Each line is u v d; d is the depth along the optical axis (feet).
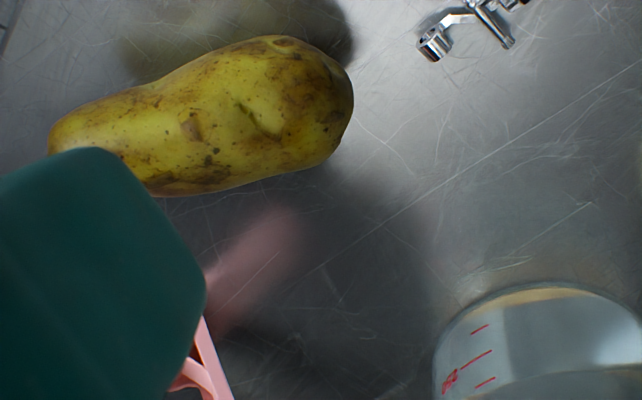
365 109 1.001
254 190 1.078
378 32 0.944
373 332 1.211
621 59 0.948
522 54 0.950
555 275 1.133
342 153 1.038
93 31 0.961
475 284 1.149
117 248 0.167
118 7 0.942
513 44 0.911
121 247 0.169
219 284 1.173
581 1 0.911
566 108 0.987
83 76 0.995
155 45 0.967
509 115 0.996
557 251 1.109
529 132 1.008
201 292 0.205
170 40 0.962
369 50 0.957
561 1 0.912
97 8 0.944
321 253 1.132
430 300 1.170
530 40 0.940
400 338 1.215
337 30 0.945
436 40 0.903
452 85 0.977
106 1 0.939
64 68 0.990
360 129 1.017
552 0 0.912
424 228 1.099
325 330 1.214
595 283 1.138
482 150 1.026
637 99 0.975
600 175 1.038
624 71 0.956
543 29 0.932
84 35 0.964
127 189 0.197
